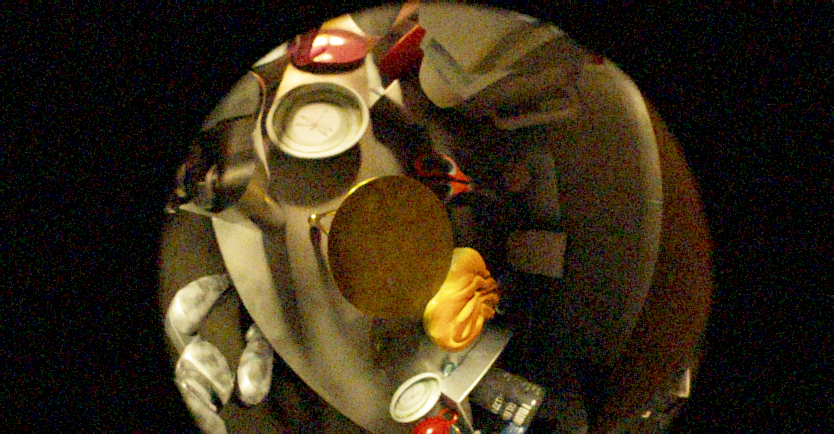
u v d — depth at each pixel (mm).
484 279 257
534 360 642
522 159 354
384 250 123
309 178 121
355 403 187
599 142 210
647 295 239
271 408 658
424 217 138
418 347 247
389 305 128
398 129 165
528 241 318
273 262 114
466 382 283
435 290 154
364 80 114
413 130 178
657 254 194
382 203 113
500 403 263
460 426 418
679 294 96
